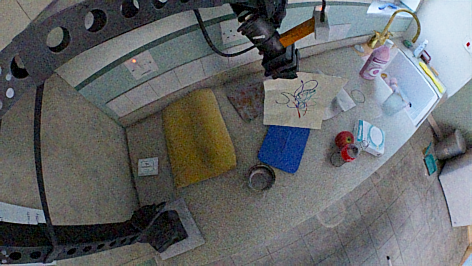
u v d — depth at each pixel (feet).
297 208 1.548
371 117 1.871
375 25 2.176
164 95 1.988
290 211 1.544
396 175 4.102
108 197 1.278
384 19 2.051
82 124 1.265
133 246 1.249
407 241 3.091
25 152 0.543
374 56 1.734
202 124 1.845
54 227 0.356
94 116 1.510
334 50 2.419
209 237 1.501
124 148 1.963
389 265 2.903
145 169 1.792
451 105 3.204
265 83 1.257
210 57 1.794
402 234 3.255
